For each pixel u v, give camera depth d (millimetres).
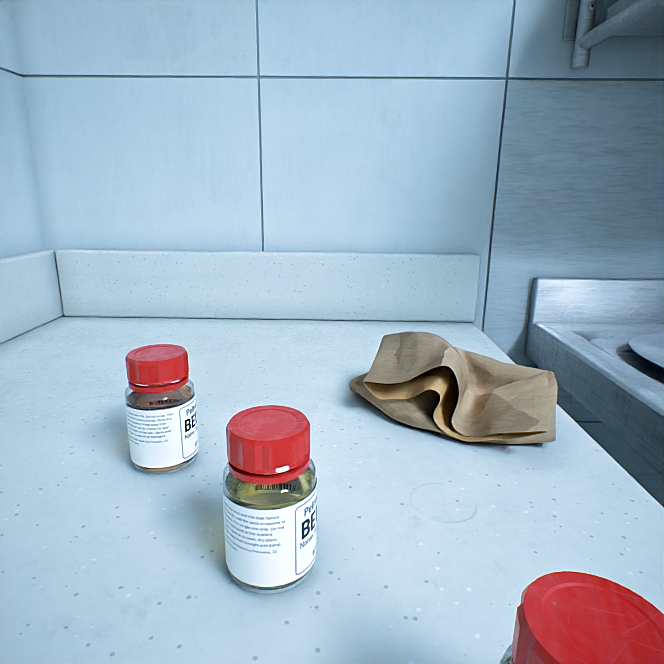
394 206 636
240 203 639
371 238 648
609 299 649
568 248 646
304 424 208
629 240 642
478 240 646
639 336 572
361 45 587
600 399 486
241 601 209
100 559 232
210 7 580
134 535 248
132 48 593
